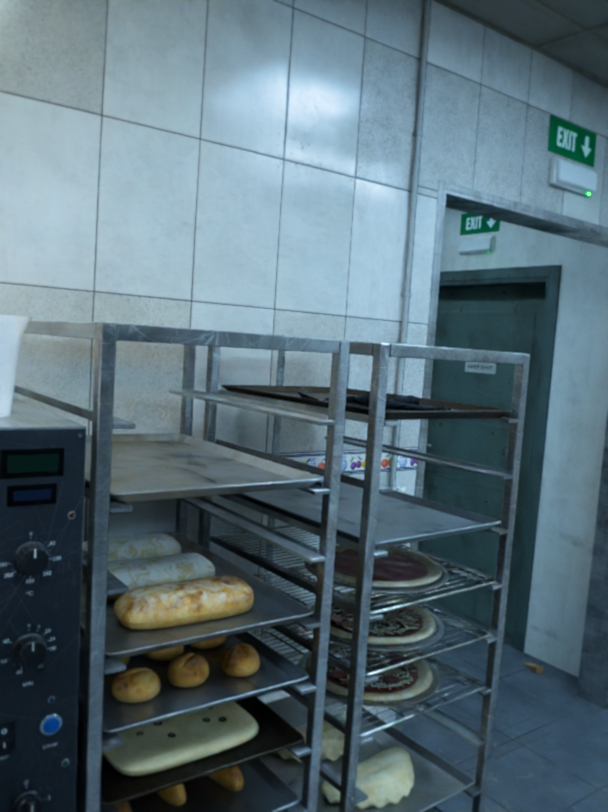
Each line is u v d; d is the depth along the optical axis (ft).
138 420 5.796
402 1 6.927
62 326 3.735
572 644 11.991
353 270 6.938
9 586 2.835
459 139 7.595
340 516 5.208
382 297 7.197
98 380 3.292
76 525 2.973
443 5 7.251
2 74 4.899
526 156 8.274
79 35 5.174
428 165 7.370
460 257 14.047
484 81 7.725
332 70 6.530
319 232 6.649
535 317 13.031
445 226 14.370
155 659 4.430
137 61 5.452
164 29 5.549
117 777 3.892
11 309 5.118
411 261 7.277
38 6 4.983
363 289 7.039
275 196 6.322
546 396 12.387
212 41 5.799
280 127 6.272
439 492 14.995
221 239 6.055
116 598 4.346
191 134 5.786
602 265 11.549
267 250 6.337
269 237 6.334
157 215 5.693
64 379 5.402
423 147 7.301
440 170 7.478
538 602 12.555
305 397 4.904
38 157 5.107
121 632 3.890
